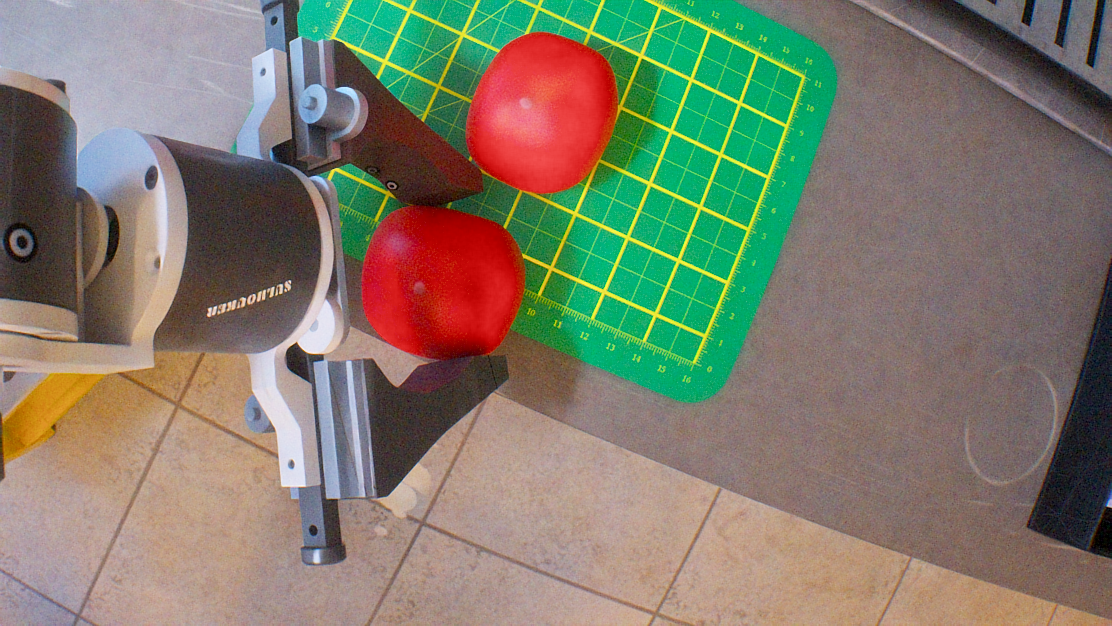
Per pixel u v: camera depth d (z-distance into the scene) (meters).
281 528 1.187
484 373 0.294
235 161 0.228
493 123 0.323
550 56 0.326
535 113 0.319
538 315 0.361
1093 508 0.301
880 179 0.374
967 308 0.362
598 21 0.384
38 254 0.167
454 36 0.383
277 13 0.288
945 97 0.381
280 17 0.287
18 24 0.387
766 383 0.358
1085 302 0.362
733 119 0.376
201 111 0.380
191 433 1.213
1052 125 0.379
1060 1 0.353
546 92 0.320
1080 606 0.330
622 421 0.356
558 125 0.317
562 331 0.360
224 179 0.216
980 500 0.344
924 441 0.351
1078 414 0.342
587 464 1.205
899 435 0.352
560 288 0.363
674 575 1.172
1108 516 0.326
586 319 0.361
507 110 0.321
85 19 0.388
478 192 0.330
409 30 0.383
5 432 1.064
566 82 0.320
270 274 0.217
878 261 0.367
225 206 0.210
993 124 0.379
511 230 0.368
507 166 0.328
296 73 0.278
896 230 0.370
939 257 0.367
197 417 1.219
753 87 0.379
